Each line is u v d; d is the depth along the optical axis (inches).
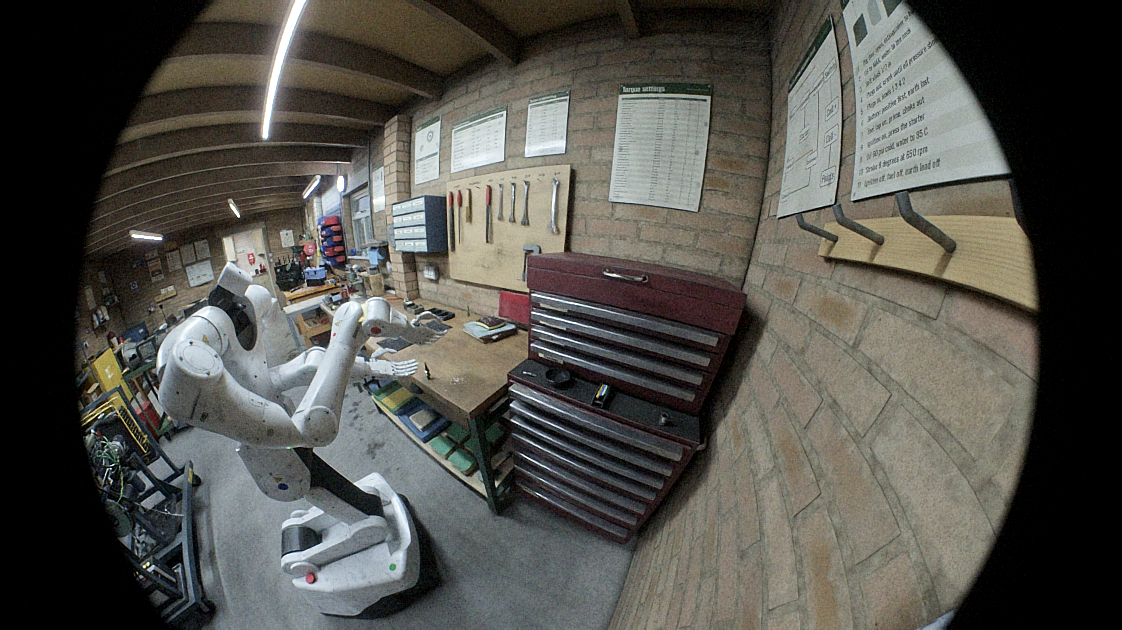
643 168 28.80
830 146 7.93
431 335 27.29
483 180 40.73
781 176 16.95
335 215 87.76
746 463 15.23
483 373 34.37
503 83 31.61
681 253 31.26
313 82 21.64
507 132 35.76
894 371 4.40
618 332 25.22
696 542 17.03
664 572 19.73
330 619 15.85
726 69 17.11
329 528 23.18
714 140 22.79
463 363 36.37
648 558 27.61
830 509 5.55
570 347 30.12
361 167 62.97
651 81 22.62
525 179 36.85
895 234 4.06
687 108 22.26
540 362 34.36
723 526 14.13
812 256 11.95
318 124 38.56
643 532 38.40
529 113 32.29
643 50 20.51
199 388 4.95
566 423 28.76
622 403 27.24
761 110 17.73
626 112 26.17
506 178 38.39
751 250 26.18
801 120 10.79
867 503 3.78
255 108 15.35
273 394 14.79
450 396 28.90
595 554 37.35
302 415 12.16
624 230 34.03
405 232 50.22
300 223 139.89
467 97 35.74
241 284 9.74
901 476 2.79
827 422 7.97
